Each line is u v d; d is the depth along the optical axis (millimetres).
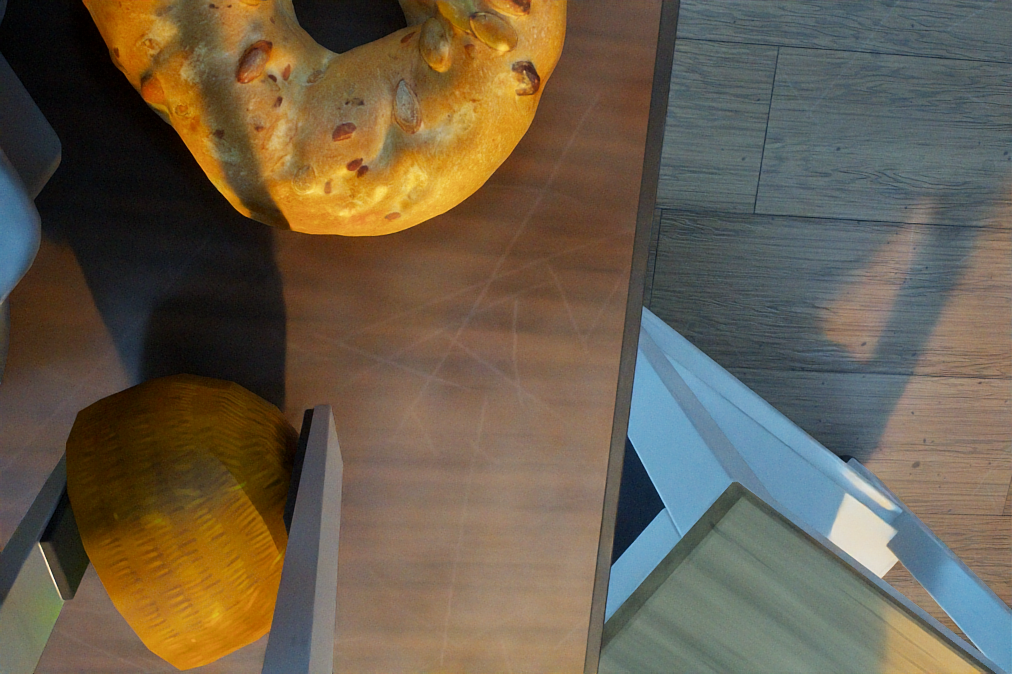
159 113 196
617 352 231
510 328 227
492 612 249
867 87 943
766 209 970
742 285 991
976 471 1075
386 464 235
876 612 445
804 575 436
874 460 1061
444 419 233
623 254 224
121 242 215
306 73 189
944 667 456
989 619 779
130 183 211
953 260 1001
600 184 219
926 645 452
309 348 225
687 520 447
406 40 191
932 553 867
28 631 164
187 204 213
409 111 187
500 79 184
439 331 226
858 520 909
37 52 202
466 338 227
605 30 210
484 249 222
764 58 927
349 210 192
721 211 967
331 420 196
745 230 975
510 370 231
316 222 195
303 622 147
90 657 244
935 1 924
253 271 219
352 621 247
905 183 973
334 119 186
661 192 957
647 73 213
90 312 219
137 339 221
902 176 971
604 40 210
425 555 243
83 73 204
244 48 181
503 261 223
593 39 210
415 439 234
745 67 928
